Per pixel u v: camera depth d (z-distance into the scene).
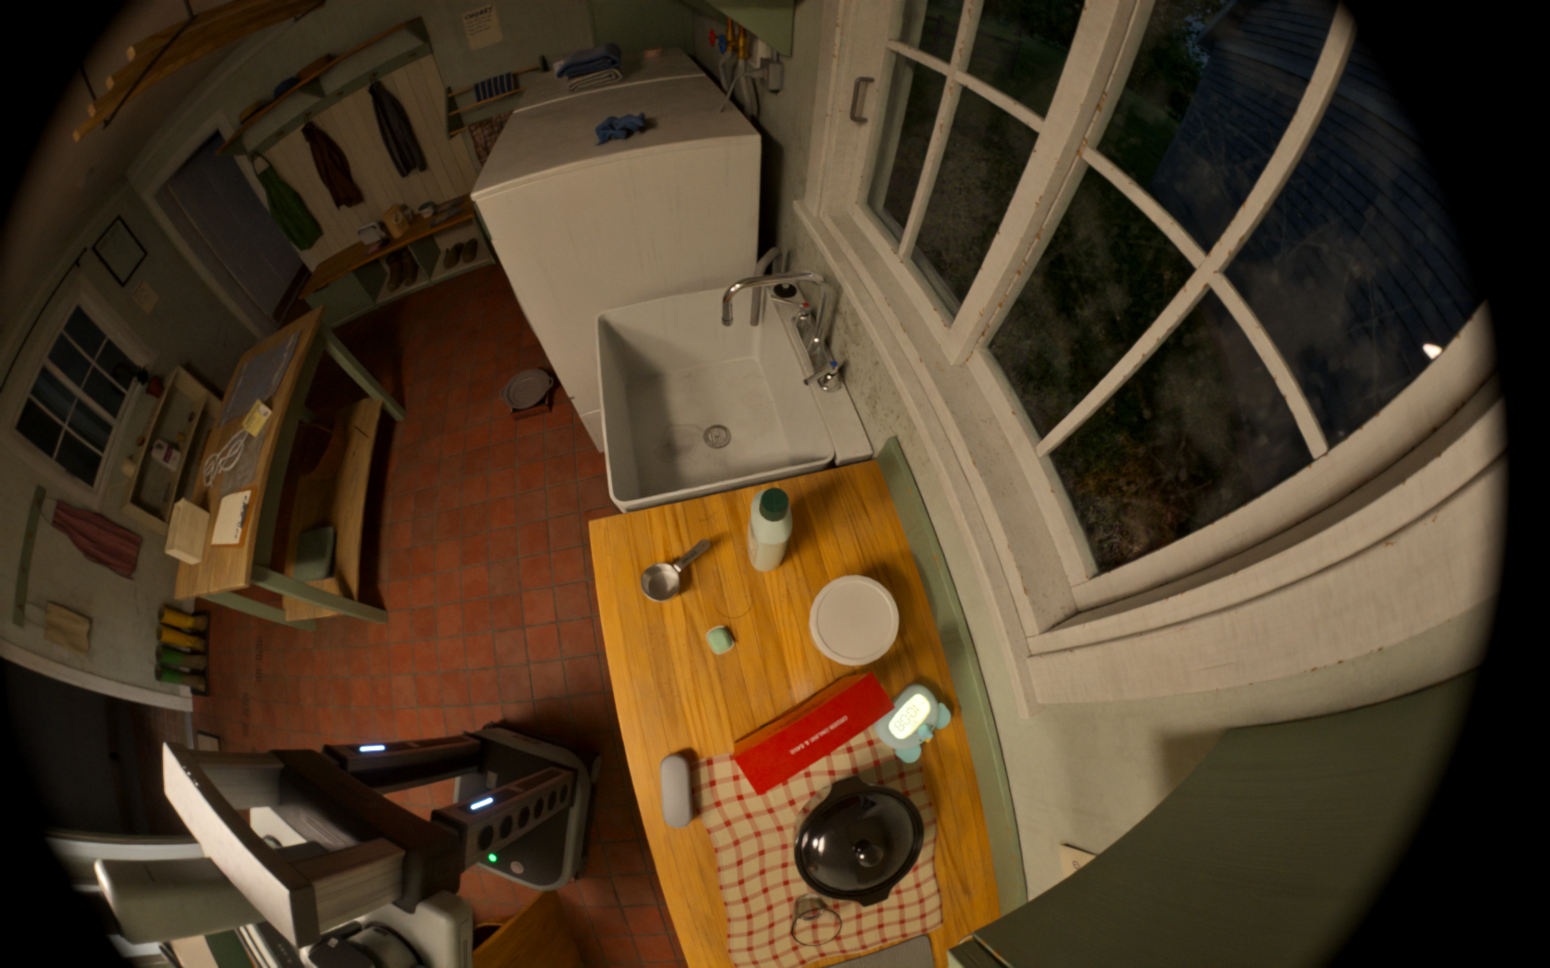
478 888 1.104
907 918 0.503
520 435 2.009
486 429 2.030
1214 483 1.817
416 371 2.230
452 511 1.840
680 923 0.520
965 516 0.595
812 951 0.484
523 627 1.622
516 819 0.770
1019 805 0.510
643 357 1.348
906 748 0.627
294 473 1.946
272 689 1.371
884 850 0.488
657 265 1.123
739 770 0.656
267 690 1.362
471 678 1.520
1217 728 0.191
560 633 1.616
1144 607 0.306
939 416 0.665
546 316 1.177
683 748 0.675
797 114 0.819
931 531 0.745
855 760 0.657
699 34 1.376
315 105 1.227
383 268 2.580
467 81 1.658
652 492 1.253
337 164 1.633
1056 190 0.357
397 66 1.331
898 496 0.834
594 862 1.216
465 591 1.679
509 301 2.442
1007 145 3.864
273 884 0.162
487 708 1.470
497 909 1.067
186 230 1.225
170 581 1.312
